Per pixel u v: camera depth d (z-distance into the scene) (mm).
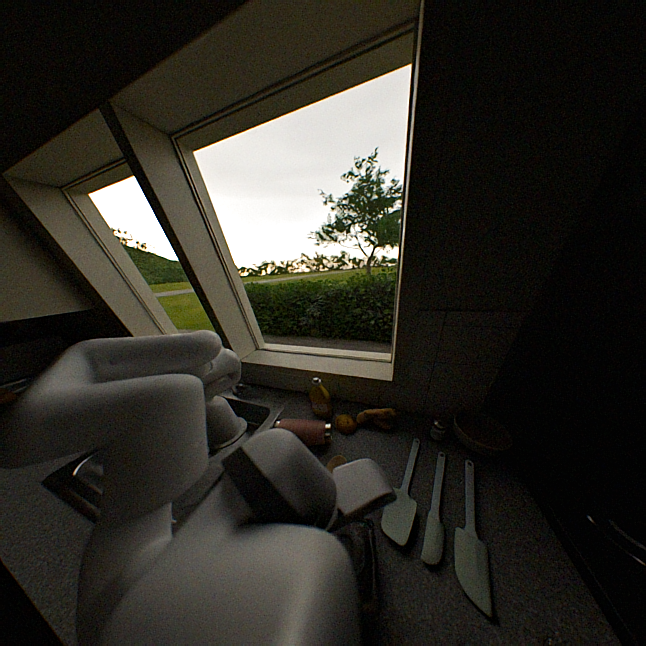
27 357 1076
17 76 438
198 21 298
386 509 372
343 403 690
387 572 303
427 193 323
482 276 366
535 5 212
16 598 723
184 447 191
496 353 433
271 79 382
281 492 139
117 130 431
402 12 294
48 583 316
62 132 476
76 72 395
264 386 828
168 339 271
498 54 235
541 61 229
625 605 273
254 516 134
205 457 213
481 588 279
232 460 161
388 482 241
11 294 717
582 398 431
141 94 394
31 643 629
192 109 437
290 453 160
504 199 301
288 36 314
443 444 508
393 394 608
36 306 769
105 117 423
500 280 361
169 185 517
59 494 450
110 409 169
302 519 156
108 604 166
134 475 164
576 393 429
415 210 341
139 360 242
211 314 683
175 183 531
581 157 257
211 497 139
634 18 200
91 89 400
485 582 284
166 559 109
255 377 815
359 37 323
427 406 590
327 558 99
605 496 394
